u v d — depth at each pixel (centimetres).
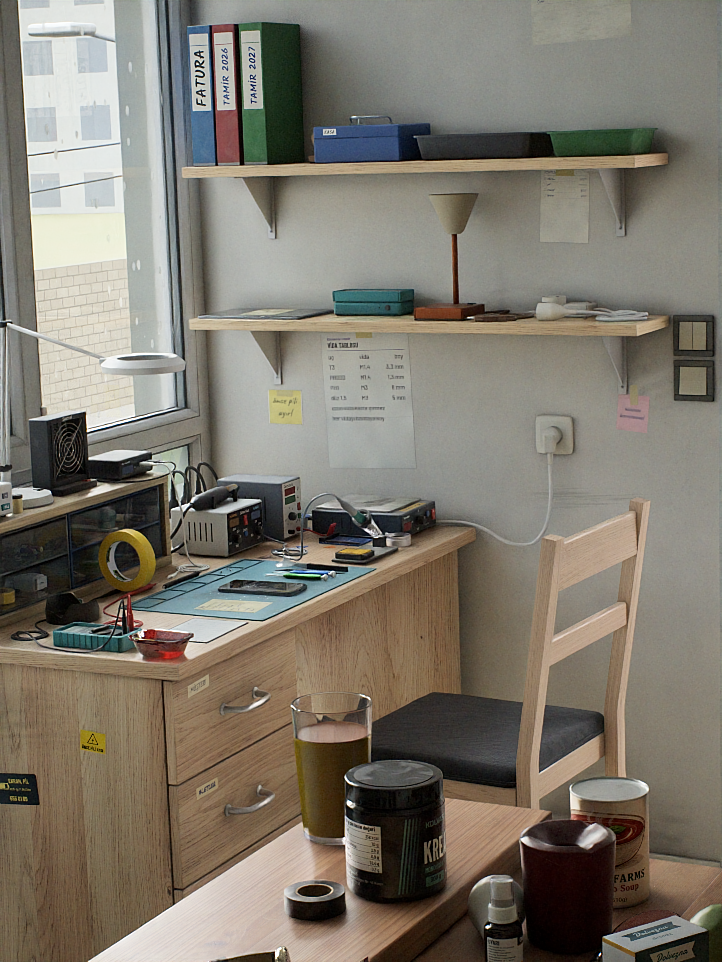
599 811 208.9
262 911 203.5
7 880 359.4
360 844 204.6
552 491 430.7
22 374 401.4
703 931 161.1
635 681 432.6
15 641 354.0
